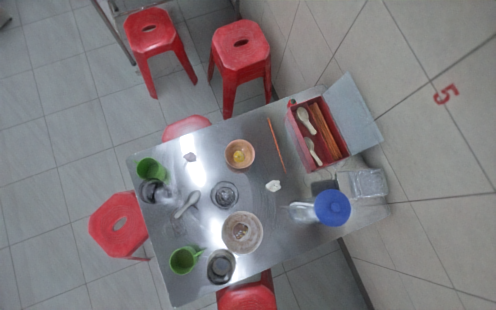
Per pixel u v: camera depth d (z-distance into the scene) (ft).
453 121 2.090
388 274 3.977
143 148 5.928
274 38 4.906
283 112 3.528
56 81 6.248
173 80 6.302
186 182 3.304
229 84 4.797
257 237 3.074
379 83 2.715
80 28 6.569
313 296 5.313
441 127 2.205
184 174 3.325
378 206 3.275
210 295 5.290
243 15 6.166
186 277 3.063
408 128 2.557
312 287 5.350
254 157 3.388
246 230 3.162
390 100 2.653
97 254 5.425
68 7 6.696
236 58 4.416
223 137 3.439
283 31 4.435
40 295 5.242
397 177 2.975
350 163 3.390
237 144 3.328
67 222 5.556
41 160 5.831
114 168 5.819
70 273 5.339
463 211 2.294
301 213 3.242
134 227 4.131
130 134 5.993
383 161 3.113
